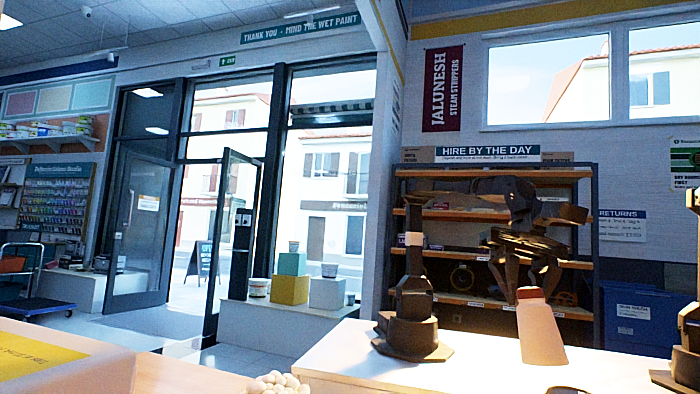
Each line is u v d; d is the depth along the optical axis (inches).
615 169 120.21
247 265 133.74
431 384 25.15
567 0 132.70
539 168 112.37
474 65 142.13
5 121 246.00
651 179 116.29
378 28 107.98
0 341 14.49
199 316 171.47
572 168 108.65
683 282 109.49
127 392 14.25
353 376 25.64
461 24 146.27
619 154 120.36
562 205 18.21
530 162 110.47
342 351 31.24
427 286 34.48
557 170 107.52
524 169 114.27
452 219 136.43
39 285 177.90
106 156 217.93
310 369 26.44
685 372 27.98
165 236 189.99
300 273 136.99
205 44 198.57
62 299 170.24
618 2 126.51
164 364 25.25
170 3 175.52
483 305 110.05
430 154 124.90
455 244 135.95
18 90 262.47
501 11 141.02
